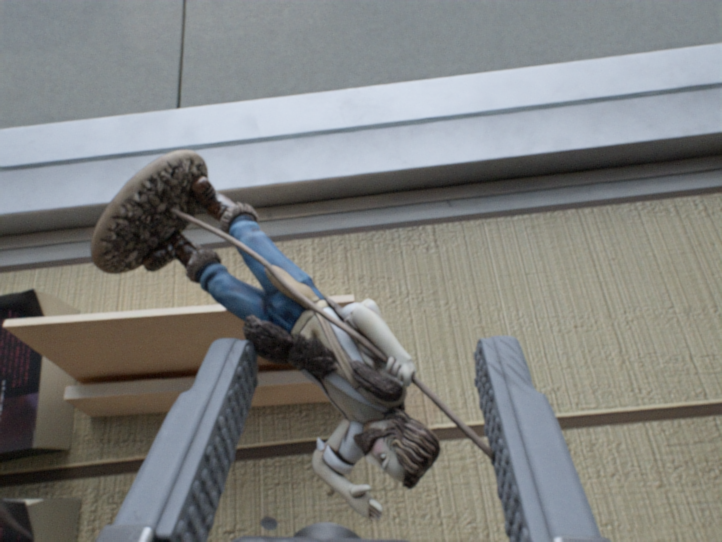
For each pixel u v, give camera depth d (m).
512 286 0.355
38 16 1.394
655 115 0.371
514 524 0.094
